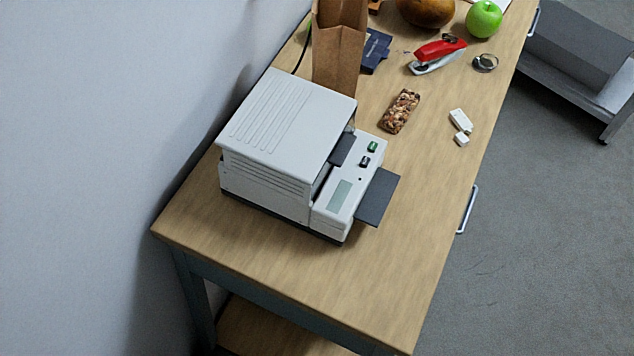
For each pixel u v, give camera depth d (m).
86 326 0.935
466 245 1.967
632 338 1.810
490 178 2.139
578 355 1.767
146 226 1.000
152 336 1.238
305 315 1.012
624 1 2.817
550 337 1.795
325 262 0.962
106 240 0.887
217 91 1.061
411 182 1.068
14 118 0.603
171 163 0.997
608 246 2.000
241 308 1.595
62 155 0.703
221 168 0.952
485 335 1.786
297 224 0.980
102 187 0.817
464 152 1.117
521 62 2.317
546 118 2.333
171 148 0.974
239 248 0.967
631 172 2.198
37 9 0.575
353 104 0.960
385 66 1.242
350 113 0.950
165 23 0.805
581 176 2.171
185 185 1.033
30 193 0.674
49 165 0.687
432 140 1.130
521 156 2.210
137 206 0.940
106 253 0.903
